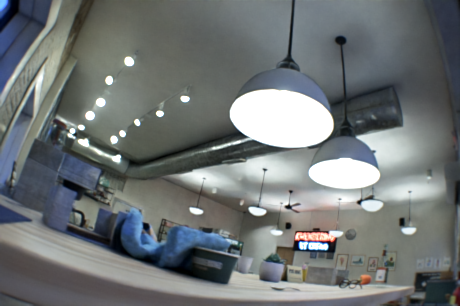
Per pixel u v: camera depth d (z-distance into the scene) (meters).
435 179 4.657
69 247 0.267
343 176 2.144
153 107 4.773
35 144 1.115
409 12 1.801
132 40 3.171
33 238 0.207
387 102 2.636
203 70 3.530
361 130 3.017
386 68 2.583
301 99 1.604
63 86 3.862
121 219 0.521
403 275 5.634
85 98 4.953
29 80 1.742
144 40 3.145
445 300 2.404
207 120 4.808
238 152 4.587
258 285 0.546
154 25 2.868
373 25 2.130
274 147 4.051
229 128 4.904
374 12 1.985
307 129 1.620
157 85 4.082
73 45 3.351
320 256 8.031
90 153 7.102
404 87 2.734
